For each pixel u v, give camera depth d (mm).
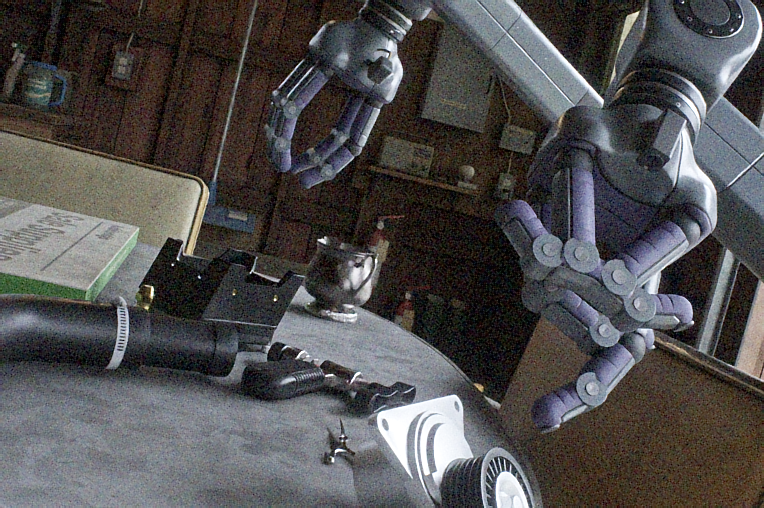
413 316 4246
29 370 562
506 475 430
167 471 460
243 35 4217
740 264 2654
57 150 1277
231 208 4309
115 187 1260
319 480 502
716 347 2682
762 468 519
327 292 974
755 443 529
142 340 594
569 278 464
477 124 4203
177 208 1254
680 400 612
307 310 998
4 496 385
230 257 832
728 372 658
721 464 545
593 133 492
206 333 624
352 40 985
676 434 598
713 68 541
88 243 915
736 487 529
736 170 603
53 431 473
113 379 589
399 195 4317
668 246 480
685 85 535
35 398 516
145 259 1082
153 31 4111
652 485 598
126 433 499
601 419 691
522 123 4358
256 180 4316
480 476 409
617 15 4127
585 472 682
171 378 625
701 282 2859
